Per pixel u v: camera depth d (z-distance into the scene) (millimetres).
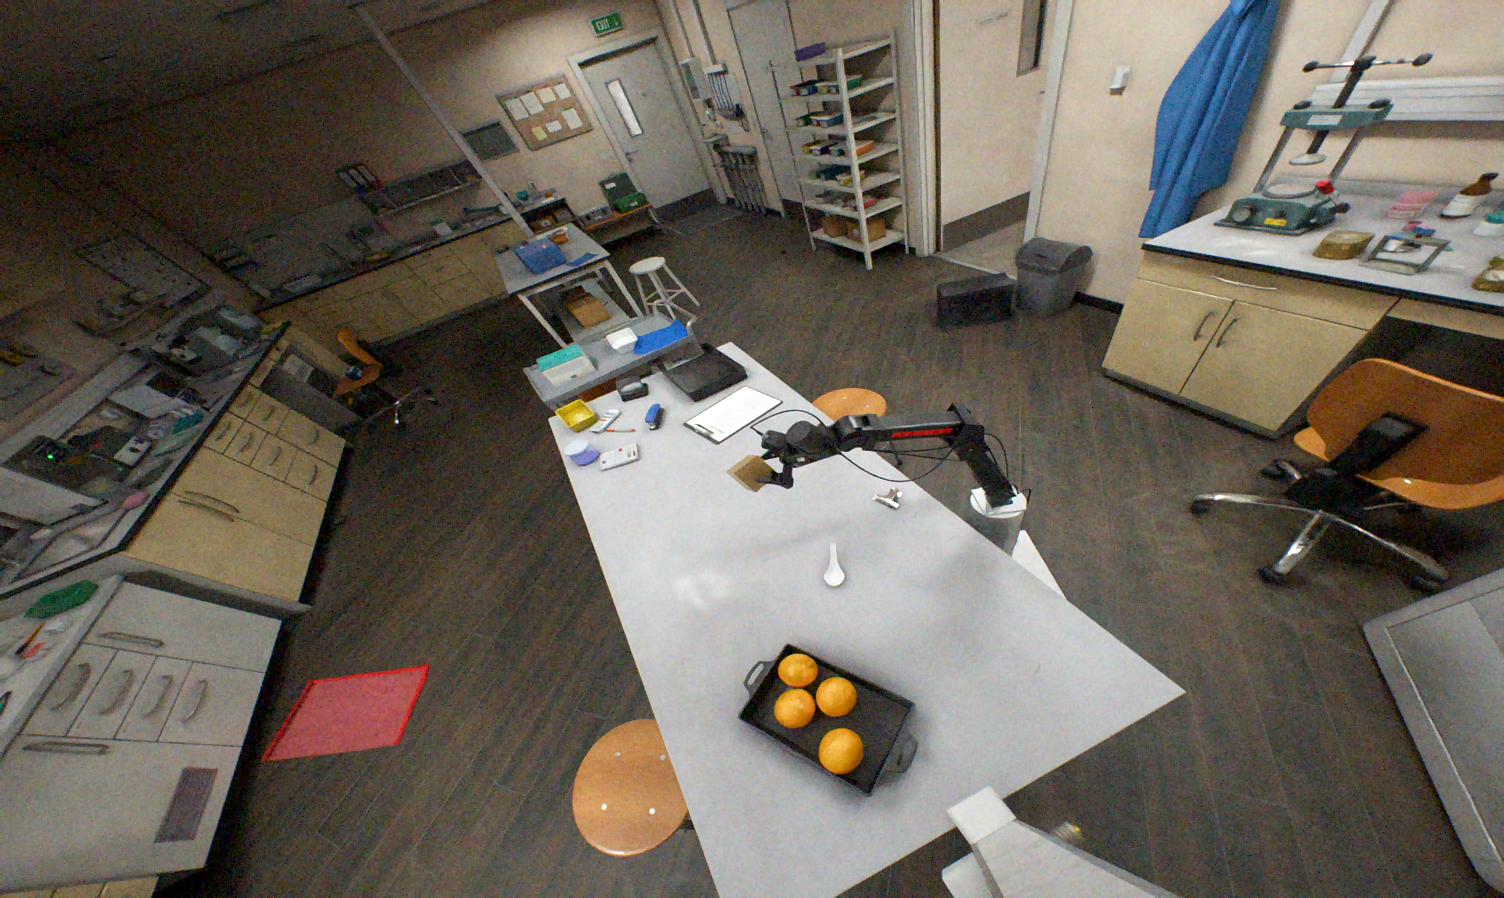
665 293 4397
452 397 4230
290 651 2478
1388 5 1448
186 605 2181
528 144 5343
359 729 2043
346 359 5689
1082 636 960
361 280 5165
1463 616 1150
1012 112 3309
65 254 3499
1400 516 1657
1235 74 1710
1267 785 1263
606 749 1278
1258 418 1926
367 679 2224
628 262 5784
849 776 882
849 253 4392
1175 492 1923
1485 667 1091
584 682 1951
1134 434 2175
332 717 2120
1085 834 1280
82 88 3022
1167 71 1971
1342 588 1544
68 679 1704
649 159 5987
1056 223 2802
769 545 1311
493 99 4987
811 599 1164
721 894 809
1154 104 2074
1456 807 1119
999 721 891
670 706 1059
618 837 1126
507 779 1748
